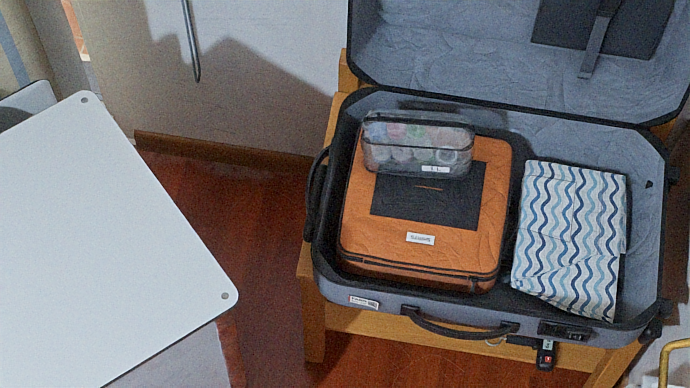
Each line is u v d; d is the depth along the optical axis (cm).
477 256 187.2
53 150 159.1
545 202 198.3
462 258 187.0
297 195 257.2
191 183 258.2
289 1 203.3
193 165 260.2
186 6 208.6
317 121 239.3
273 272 249.2
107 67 236.4
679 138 221.0
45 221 154.4
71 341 147.2
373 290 183.2
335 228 199.3
